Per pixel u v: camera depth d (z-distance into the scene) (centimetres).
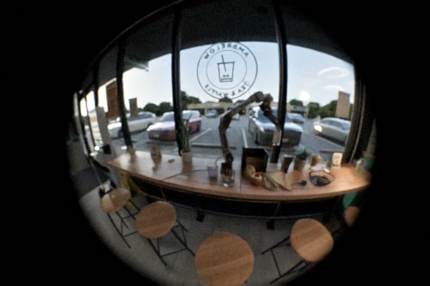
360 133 63.0
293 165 80.1
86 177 149.4
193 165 84.5
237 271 30.5
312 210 103.8
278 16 50.9
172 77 86.4
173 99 93.4
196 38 151.8
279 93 79.7
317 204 99.9
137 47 136.6
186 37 144.8
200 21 107.2
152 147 96.0
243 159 72.8
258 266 60.4
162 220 57.5
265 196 51.9
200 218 117.4
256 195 52.6
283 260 60.6
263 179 61.5
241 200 116.9
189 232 98.7
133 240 72.7
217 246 44.3
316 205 100.6
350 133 74.0
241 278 26.9
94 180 149.9
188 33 133.9
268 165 82.8
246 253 39.6
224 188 58.3
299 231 45.9
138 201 132.1
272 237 88.7
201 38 153.3
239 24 115.1
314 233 41.0
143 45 137.2
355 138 68.0
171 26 107.9
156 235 46.3
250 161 75.7
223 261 36.1
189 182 63.1
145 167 77.7
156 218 58.2
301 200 104.1
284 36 57.8
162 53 186.1
